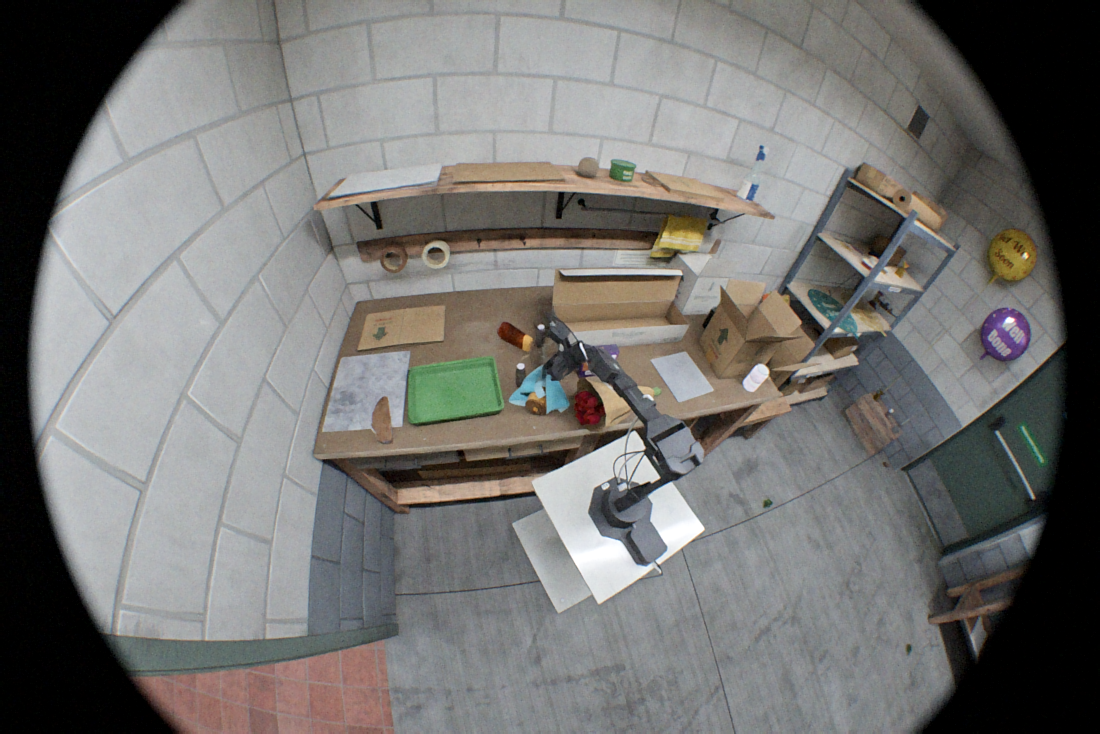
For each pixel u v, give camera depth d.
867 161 1.060
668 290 1.301
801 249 1.544
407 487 1.461
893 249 0.965
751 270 1.632
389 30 0.573
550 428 1.005
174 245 0.347
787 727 0.826
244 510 0.507
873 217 1.374
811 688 0.950
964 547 1.136
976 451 1.212
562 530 0.879
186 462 0.370
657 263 1.499
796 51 0.686
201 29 0.219
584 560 0.825
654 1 0.600
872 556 1.437
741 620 1.279
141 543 0.226
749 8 0.583
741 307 1.192
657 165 1.096
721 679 1.075
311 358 0.929
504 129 0.913
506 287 1.462
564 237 1.286
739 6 0.583
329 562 0.817
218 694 0.658
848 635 1.114
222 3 0.228
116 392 0.234
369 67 0.644
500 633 1.233
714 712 0.959
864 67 0.668
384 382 1.051
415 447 0.914
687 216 1.211
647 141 1.013
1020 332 0.736
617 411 0.946
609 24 0.664
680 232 1.253
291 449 0.754
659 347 1.292
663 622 1.298
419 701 0.958
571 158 1.037
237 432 0.535
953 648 0.786
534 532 1.577
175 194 0.324
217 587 0.356
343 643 0.711
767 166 1.115
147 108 0.195
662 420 0.639
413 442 0.924
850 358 1.969
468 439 0.952
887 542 1.489
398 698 0.948
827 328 1.442
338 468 1.034
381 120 0.789
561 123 0.926
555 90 0.832
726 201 1.032
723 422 1.489
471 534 1.546
